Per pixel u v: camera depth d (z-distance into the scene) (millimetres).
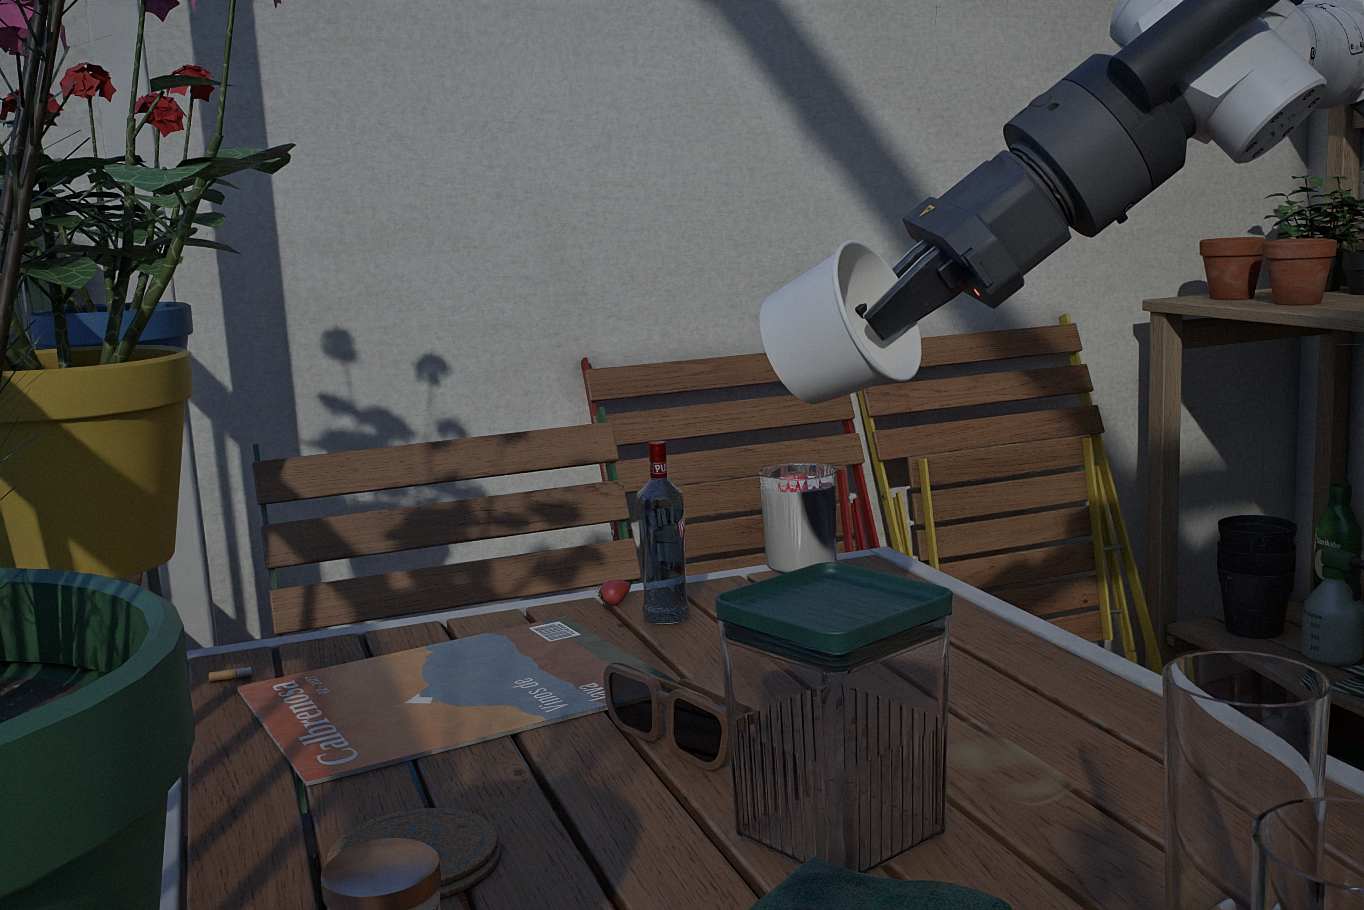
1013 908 678
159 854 294
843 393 810
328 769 880
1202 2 753
